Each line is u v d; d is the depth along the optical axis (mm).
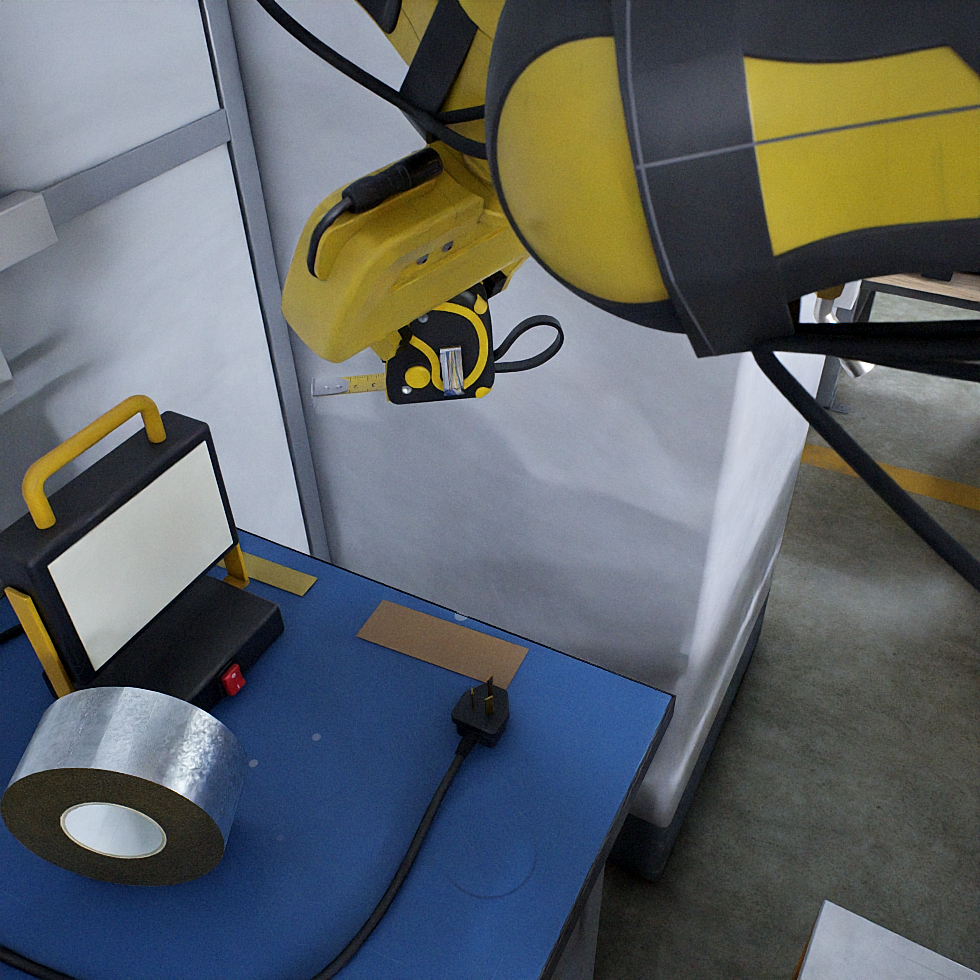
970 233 189
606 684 725
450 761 676
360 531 1258
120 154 813
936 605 1855
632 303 241
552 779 662
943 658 1753
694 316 235
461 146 319
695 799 1541
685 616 1057
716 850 1472
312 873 613
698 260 217
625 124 203
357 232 364
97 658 642
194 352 965
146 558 657
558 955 584
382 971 564
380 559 1273
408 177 360
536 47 213
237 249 978
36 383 804
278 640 767
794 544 1998
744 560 1214
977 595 1873
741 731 1640
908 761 1586
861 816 1510
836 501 2101
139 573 655
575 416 963
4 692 733
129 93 803
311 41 352
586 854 619
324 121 898
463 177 402
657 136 201
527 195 232
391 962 568
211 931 585
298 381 1139
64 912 597
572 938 830
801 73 186
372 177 352
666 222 212
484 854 620
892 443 2258
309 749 686
